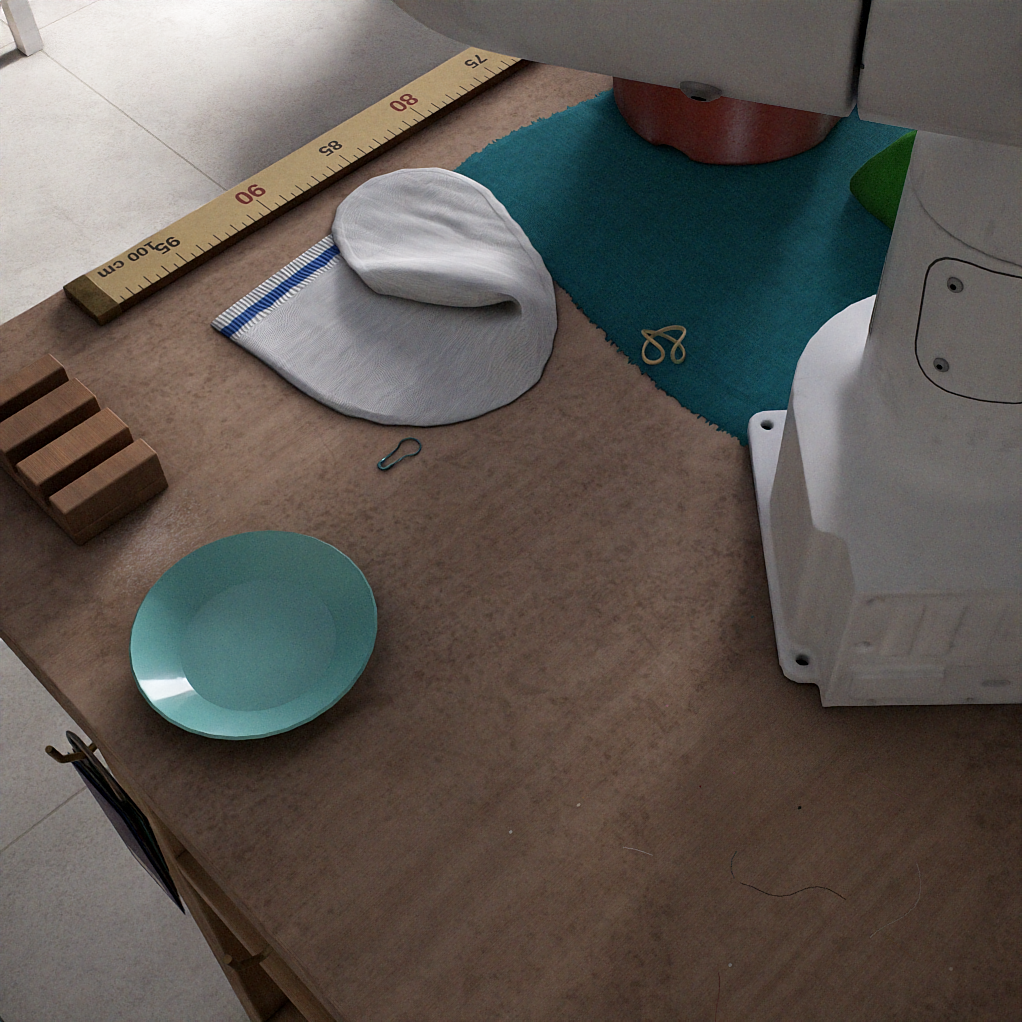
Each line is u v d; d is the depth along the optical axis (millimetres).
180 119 2115
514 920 460
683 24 177
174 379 615
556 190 683
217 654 522
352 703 512
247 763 498
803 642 510
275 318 633
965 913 457
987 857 468
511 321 605
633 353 614
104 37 2251
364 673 519
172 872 963
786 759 492
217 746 503
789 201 672
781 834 475
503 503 566
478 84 729
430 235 664
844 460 476
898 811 479
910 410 454
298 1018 1162
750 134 670
